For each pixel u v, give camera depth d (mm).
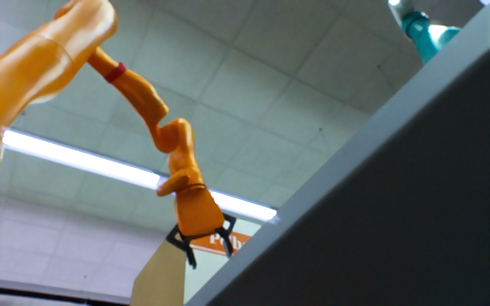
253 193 4055
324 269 507
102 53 811
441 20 2768
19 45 557
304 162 3753
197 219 781
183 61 2839
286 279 520
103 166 3179
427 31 453
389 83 3132
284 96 3141
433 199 408
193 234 769
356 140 378
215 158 3617
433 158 360
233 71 2931
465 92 305
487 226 455
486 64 287
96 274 5030
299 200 433
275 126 3375
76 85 2930
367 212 417
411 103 330
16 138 2840
